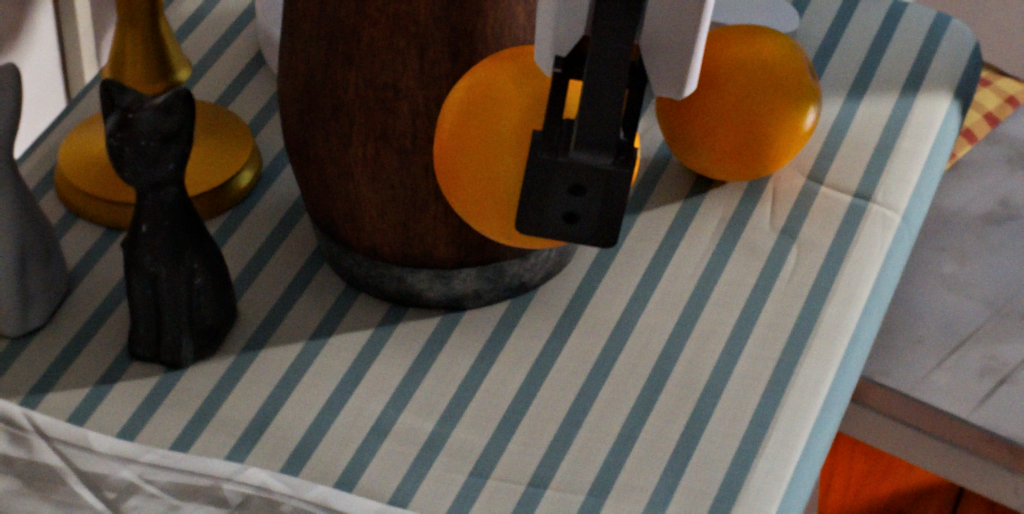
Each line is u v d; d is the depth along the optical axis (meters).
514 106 0.807
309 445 0.970
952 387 1.220
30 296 1.029
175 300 0.993
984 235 1.321
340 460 0.963
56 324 1.035
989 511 2.227
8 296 1.019
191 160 1.101
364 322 1.032
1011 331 1.254
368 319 1.034
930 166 1.125
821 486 2.259
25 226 1.012
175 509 0.936
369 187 0.997
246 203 1.103
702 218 1.087
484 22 0.964
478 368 1.006
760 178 1.110
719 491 0.944
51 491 0.945
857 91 1.166
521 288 1.040
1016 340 1.248
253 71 1.191
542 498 0.943
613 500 0.941
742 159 1.075
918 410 1.214
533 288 1.045
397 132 0.981
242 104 1.168
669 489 0.945
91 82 1.189
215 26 1.225
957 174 1.367
